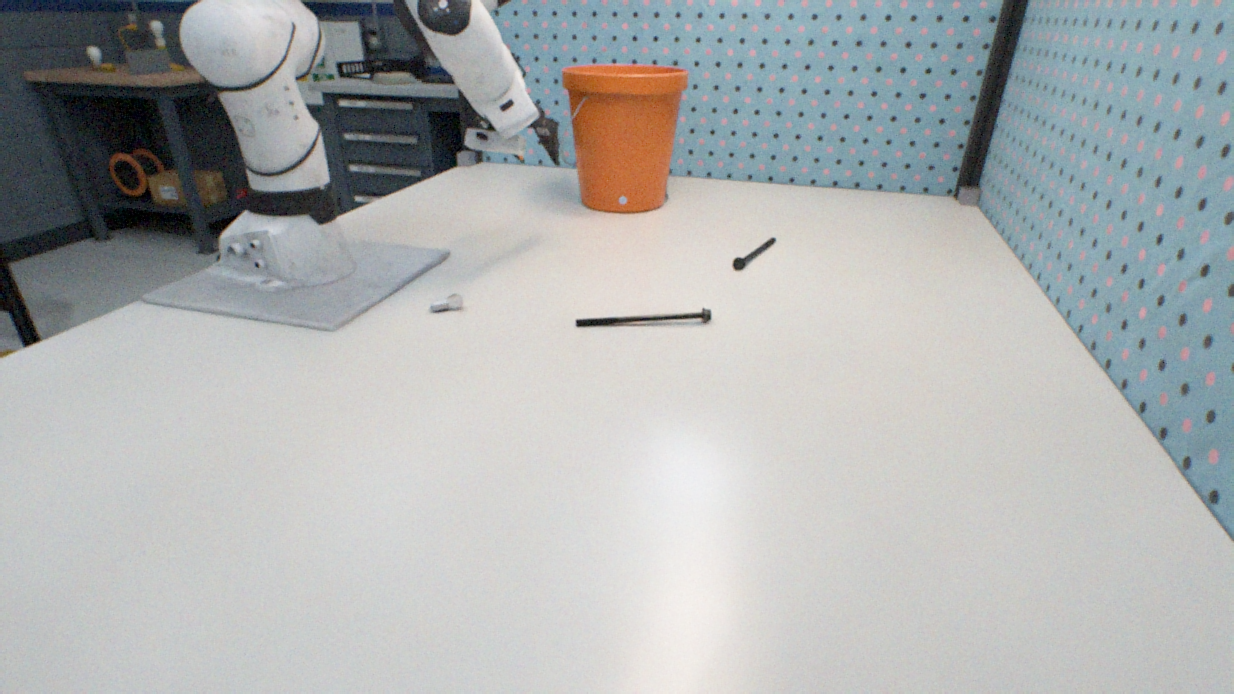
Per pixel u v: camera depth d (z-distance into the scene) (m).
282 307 0.933
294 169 0.943
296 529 0.553
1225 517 0.565
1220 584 0.509
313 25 0.950
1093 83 0.966
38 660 0.440
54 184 3.640
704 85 1.617
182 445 0.657
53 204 3.649
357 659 0.443
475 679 0.431
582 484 0.609
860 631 0.467
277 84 0.868
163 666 0.437
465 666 0.439
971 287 1.055
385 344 0.857
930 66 1.467
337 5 3.374
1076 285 0.923
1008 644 0.459
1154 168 0.763
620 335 0.887
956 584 0.507
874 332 0.903
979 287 1.055
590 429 0.688
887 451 0.659
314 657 0.444
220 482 0.606
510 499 0.589
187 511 0.571
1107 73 0.924
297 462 0.634
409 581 0.504
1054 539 0.551
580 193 1.464
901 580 0.510
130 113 3.906
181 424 0.689
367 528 0.555
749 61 1.566
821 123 1.581
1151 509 0.585
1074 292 0.926
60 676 0.430
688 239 1.261
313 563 0.519
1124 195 0.824
